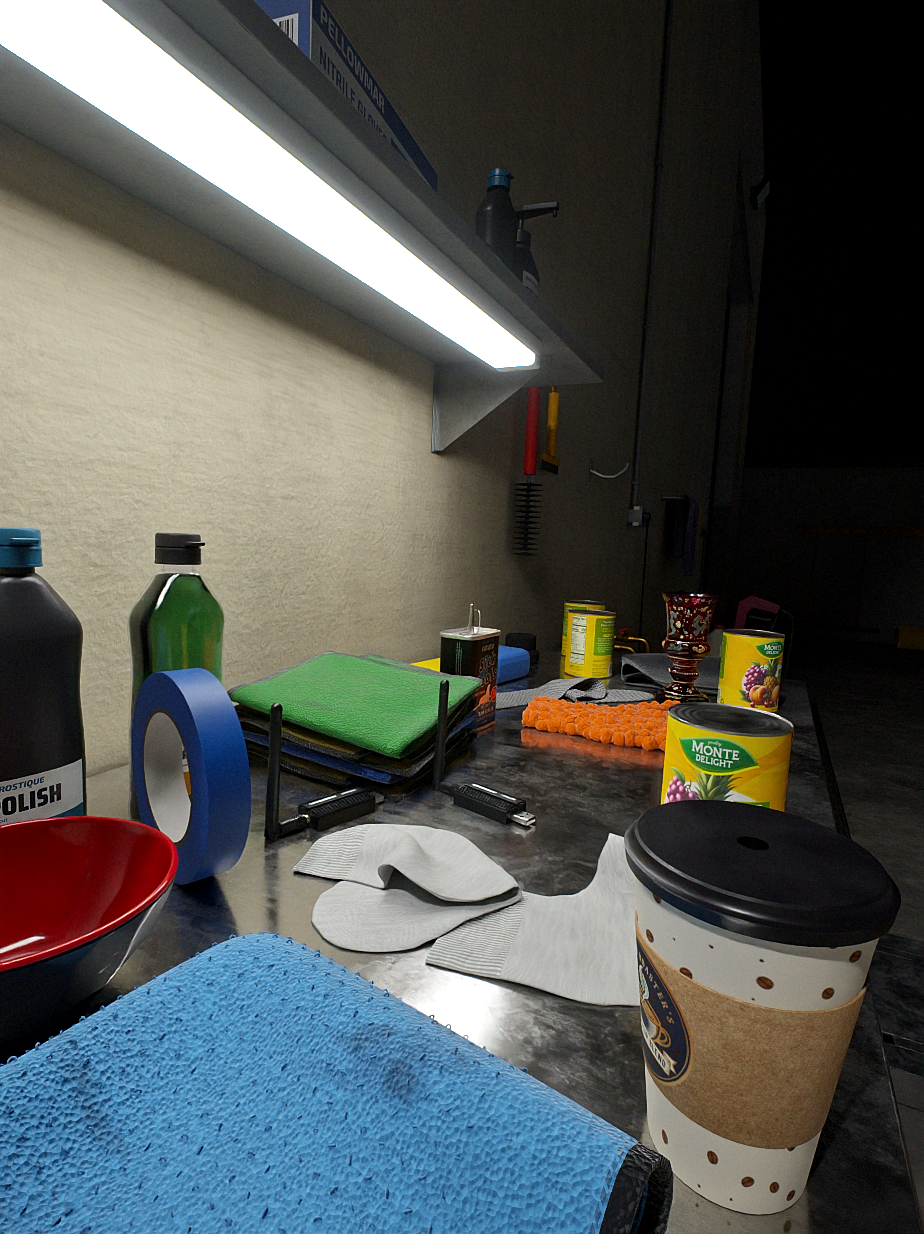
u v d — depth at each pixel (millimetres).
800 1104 197
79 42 318
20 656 367
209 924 347
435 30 931
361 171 487
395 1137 198
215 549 651
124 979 303
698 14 2788
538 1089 198
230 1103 220
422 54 907
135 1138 208
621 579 2395
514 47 1172
